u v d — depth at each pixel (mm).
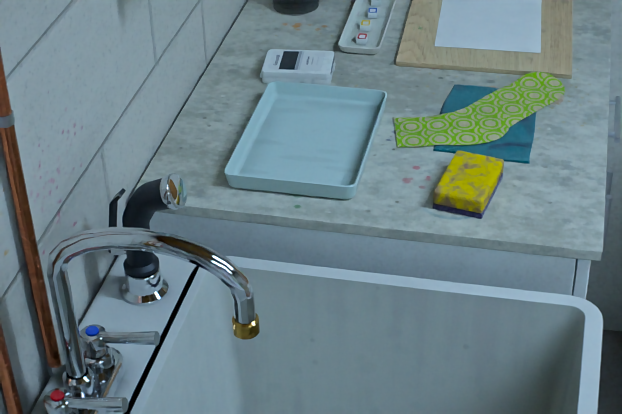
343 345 1520
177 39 1688
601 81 1753
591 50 1831
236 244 1565
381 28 1900
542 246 1442
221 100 1741
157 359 1360
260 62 1829
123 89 1504
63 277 1185
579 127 1652
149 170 1601
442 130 1647
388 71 1794
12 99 1200
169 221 1569
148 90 1595
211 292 1508
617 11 2229
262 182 1538
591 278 2593
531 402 1499
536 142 1624
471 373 1496
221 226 1554
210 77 1797
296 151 1620
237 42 1884
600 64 1795
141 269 1421
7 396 1228
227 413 1601
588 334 1367
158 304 1439
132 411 1294
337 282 1471
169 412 1381
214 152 1630
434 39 1852
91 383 1268
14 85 1200
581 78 1762
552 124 1660
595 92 1728
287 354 1548
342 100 1718
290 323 1521
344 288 1474
